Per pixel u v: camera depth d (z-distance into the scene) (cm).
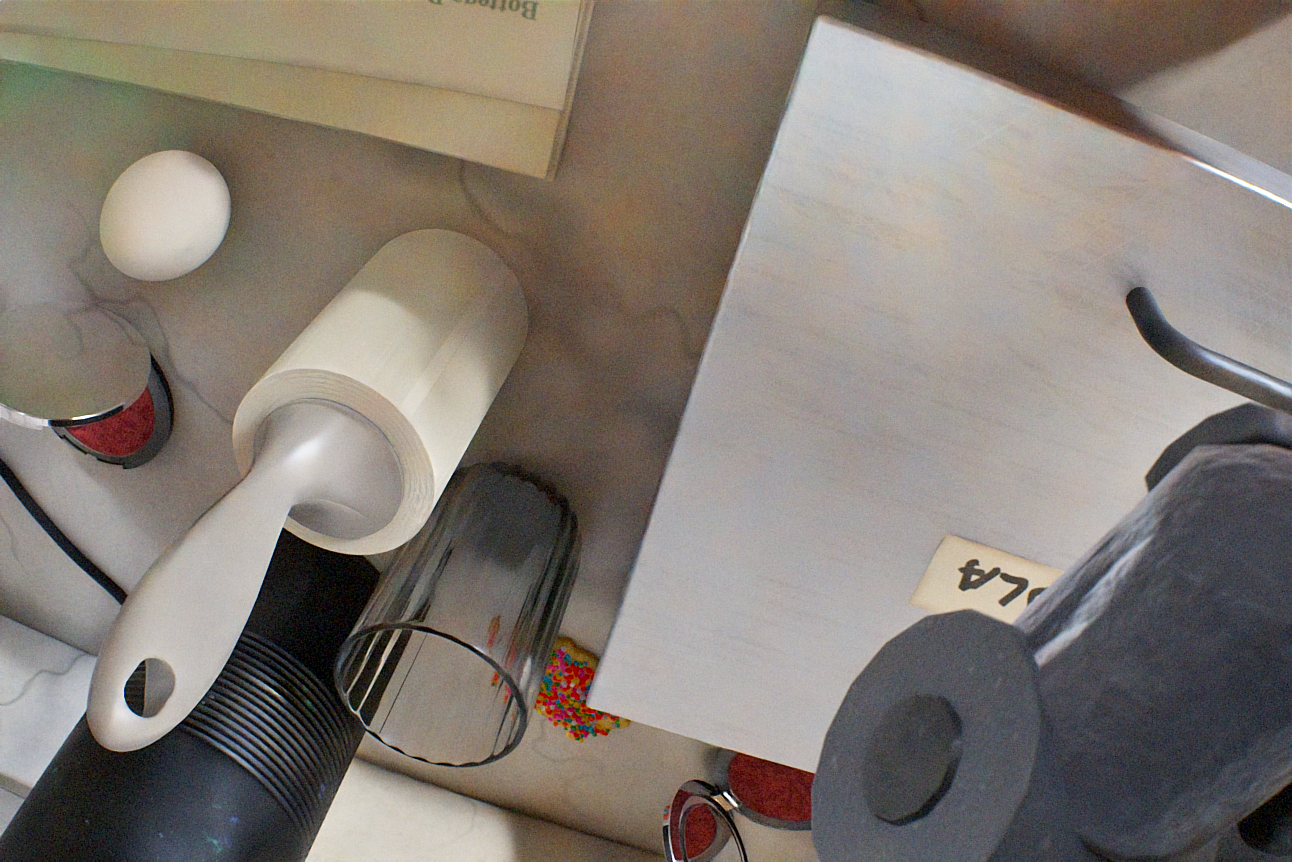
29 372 36.7
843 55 25.8
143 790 32.2
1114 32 29.5
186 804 32.7
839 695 37.2
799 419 31.6
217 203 34.8
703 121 33.5
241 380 41.8
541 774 51.5
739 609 35.8
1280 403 25.2
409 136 33.6
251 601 25.0
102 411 36.8
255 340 40.7
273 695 37.7
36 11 32.7
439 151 33.7
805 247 28.8
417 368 30.5
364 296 32.5
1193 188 25.8
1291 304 26.9
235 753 35.1
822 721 38.0
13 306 41.8
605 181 35.1
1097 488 31.1
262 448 28.4
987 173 26.8
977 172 26.8
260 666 38.1
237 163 36.7
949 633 5.3
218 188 35.0
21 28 33.1
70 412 36.2
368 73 32.6
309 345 30.1
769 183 28.0
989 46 30.2
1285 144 30.1
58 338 38.6
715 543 34.5
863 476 32.3
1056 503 31.7
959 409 30.6
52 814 30.9
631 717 39.4
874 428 31.4
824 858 5.3
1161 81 30.0
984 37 30.5
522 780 52.0
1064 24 29.7
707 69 32.5
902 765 5.1
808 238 28.6
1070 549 32.5
